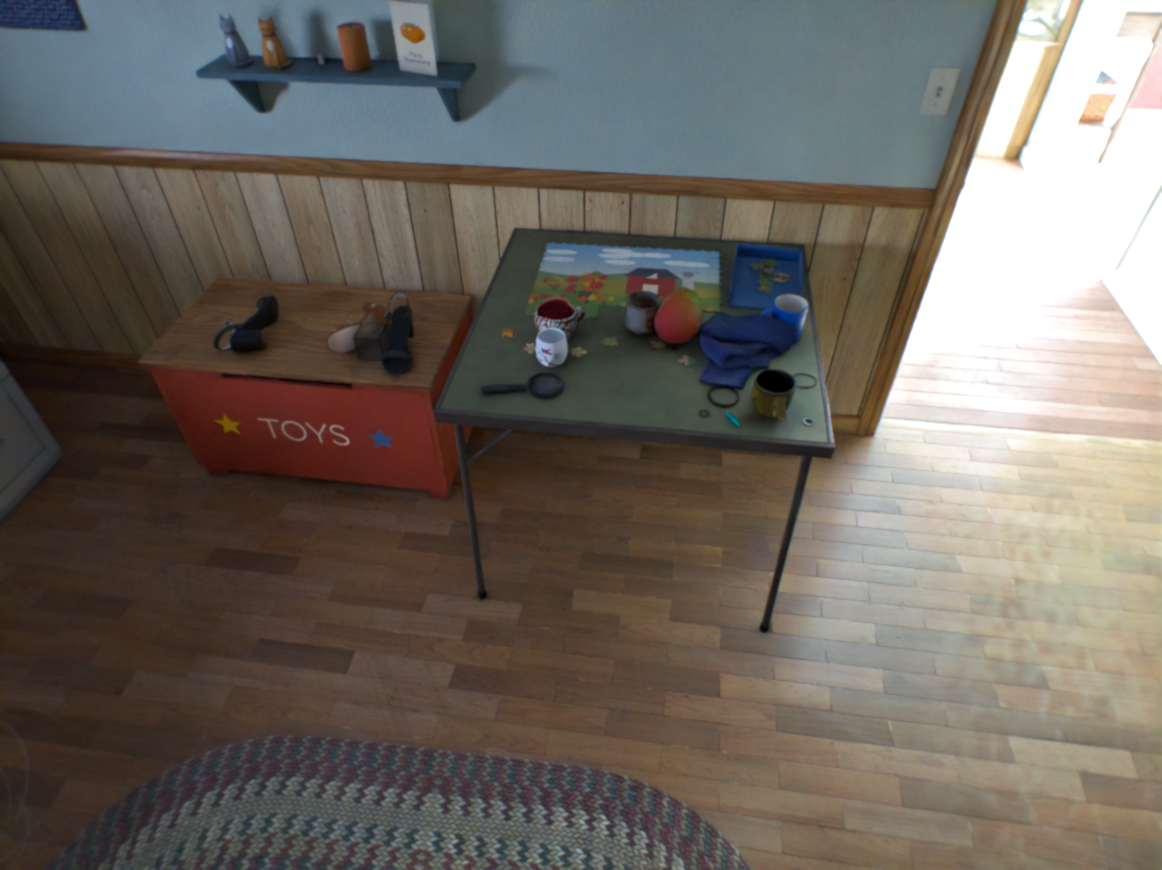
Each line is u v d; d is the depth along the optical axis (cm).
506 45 193.7
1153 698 189.6
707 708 189.0
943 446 258.0
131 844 166.7
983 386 281.7
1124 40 451.6
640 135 204.4
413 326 227.3
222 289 244.2
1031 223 375.8
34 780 177.7
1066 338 303.6
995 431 262.9
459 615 210.1
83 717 189.1
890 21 177.5
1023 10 171.3
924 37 178.7
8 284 275.2
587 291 197.8
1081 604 210.4
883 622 206.8
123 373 293.6
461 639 204.4
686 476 248.9
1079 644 201.1
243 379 217.6
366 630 206.8
